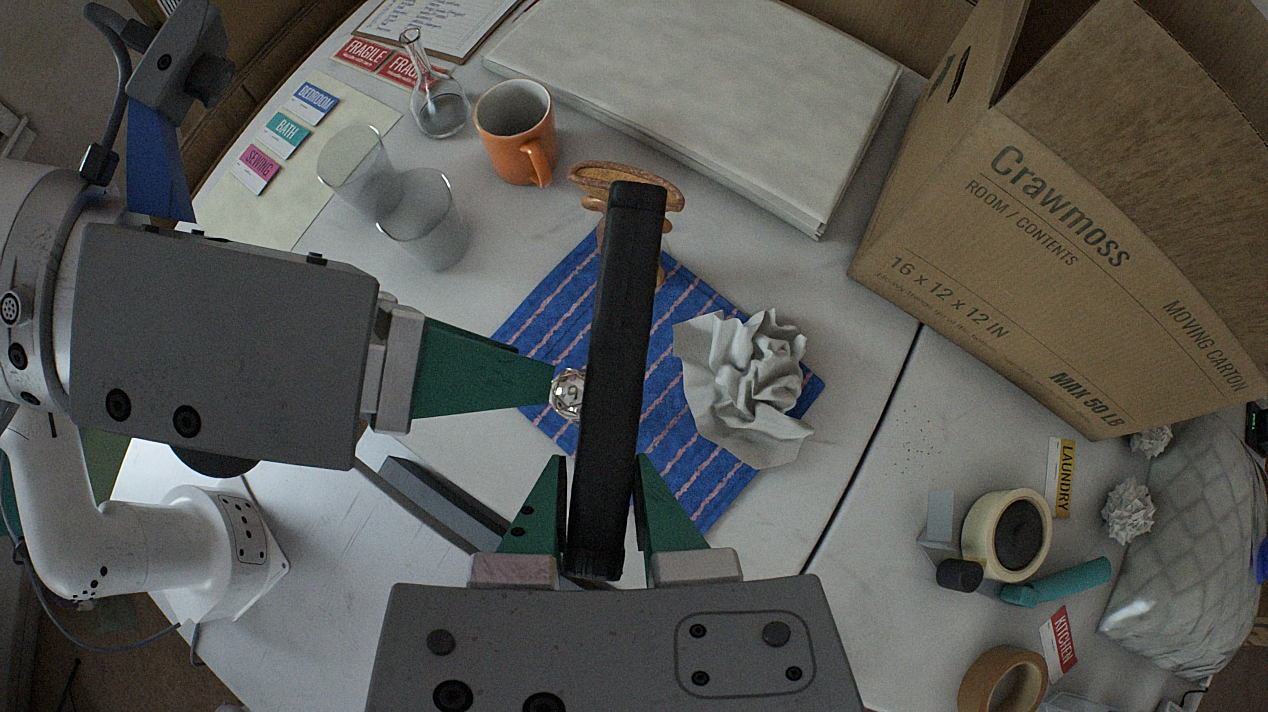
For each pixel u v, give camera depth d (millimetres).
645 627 107
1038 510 465
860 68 628
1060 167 286
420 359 146
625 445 170
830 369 550
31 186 76
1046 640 467
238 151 611
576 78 604
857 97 613
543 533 145
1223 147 154
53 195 81
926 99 559
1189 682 422
